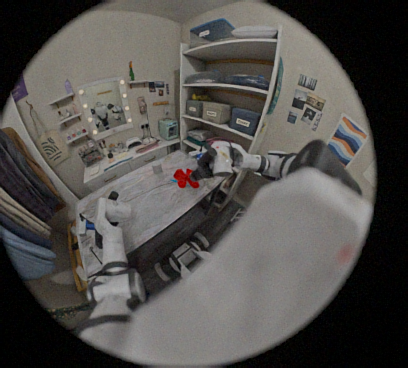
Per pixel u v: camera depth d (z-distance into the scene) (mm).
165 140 1398
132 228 526
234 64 617
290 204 54
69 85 419
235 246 57
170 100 1286
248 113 572
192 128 1277
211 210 1386
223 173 325
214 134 1271
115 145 1153
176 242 1076
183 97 924
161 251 993
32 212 243
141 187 755
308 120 428
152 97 1105
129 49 565
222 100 942
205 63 781
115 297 107
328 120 292
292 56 248
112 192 343
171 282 756
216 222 1255
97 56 438
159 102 1196
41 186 329
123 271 187
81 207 582
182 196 704
